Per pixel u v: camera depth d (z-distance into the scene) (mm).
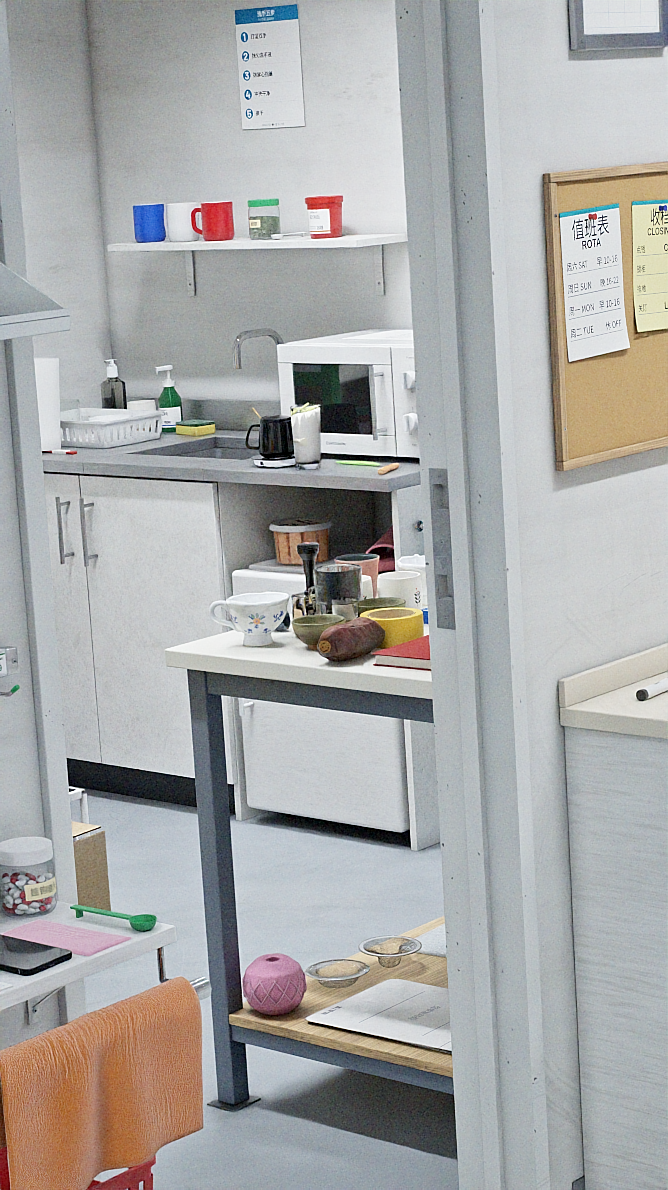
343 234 6546
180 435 6840
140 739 6482
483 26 3529
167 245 6662
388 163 6415
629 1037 3827
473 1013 3838
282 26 6552
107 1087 2730
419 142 3623
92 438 6868
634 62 3826
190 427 6816
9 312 2852
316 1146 4310
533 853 3753
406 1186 4128
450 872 3820
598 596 3852
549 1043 3838
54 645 3005
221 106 6734
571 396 3748
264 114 6640
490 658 3702
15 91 6817
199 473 6178
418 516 5900
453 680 3752
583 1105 3905
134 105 6931
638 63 3834
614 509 3868
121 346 7119
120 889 5827
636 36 3802
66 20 6935
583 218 3737
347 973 4643
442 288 3627
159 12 6816
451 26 3554
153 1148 2774
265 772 6231
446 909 3837
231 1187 4166
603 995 3844
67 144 6970
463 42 3545
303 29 6514
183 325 6956
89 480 6438
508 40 3593
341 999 4509
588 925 3840
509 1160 3843
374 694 4132
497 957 3790
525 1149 3819
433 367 3676
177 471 6224
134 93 6923
